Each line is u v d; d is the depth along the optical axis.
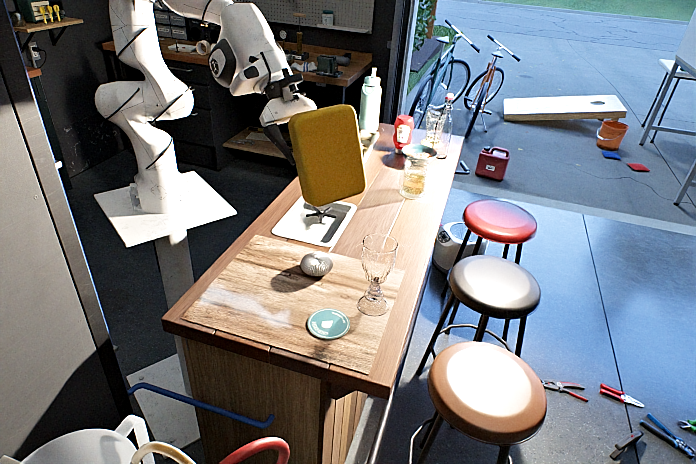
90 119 3.550
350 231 1.415
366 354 1.006
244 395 1.206
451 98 1.780
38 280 0.851
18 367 0.851
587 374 2.194
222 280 1.184
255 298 1.135
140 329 2.261
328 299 1.148
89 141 3.586
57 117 3.274
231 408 1.258
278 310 1.104
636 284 2.807
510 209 2.167
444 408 1.254
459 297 1.675
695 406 2.076
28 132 0.767
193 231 2.996
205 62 3.187
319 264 1.205
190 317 1.067
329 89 3.652
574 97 5.386
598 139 4.700
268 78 0.928
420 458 1.435
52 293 0.889
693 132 4.603
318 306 1.124
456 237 2.693
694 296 2.743
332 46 3.470
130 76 3.853
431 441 1.384
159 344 2.189
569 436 1.911
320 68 2.880
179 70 3.303
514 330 2.412
